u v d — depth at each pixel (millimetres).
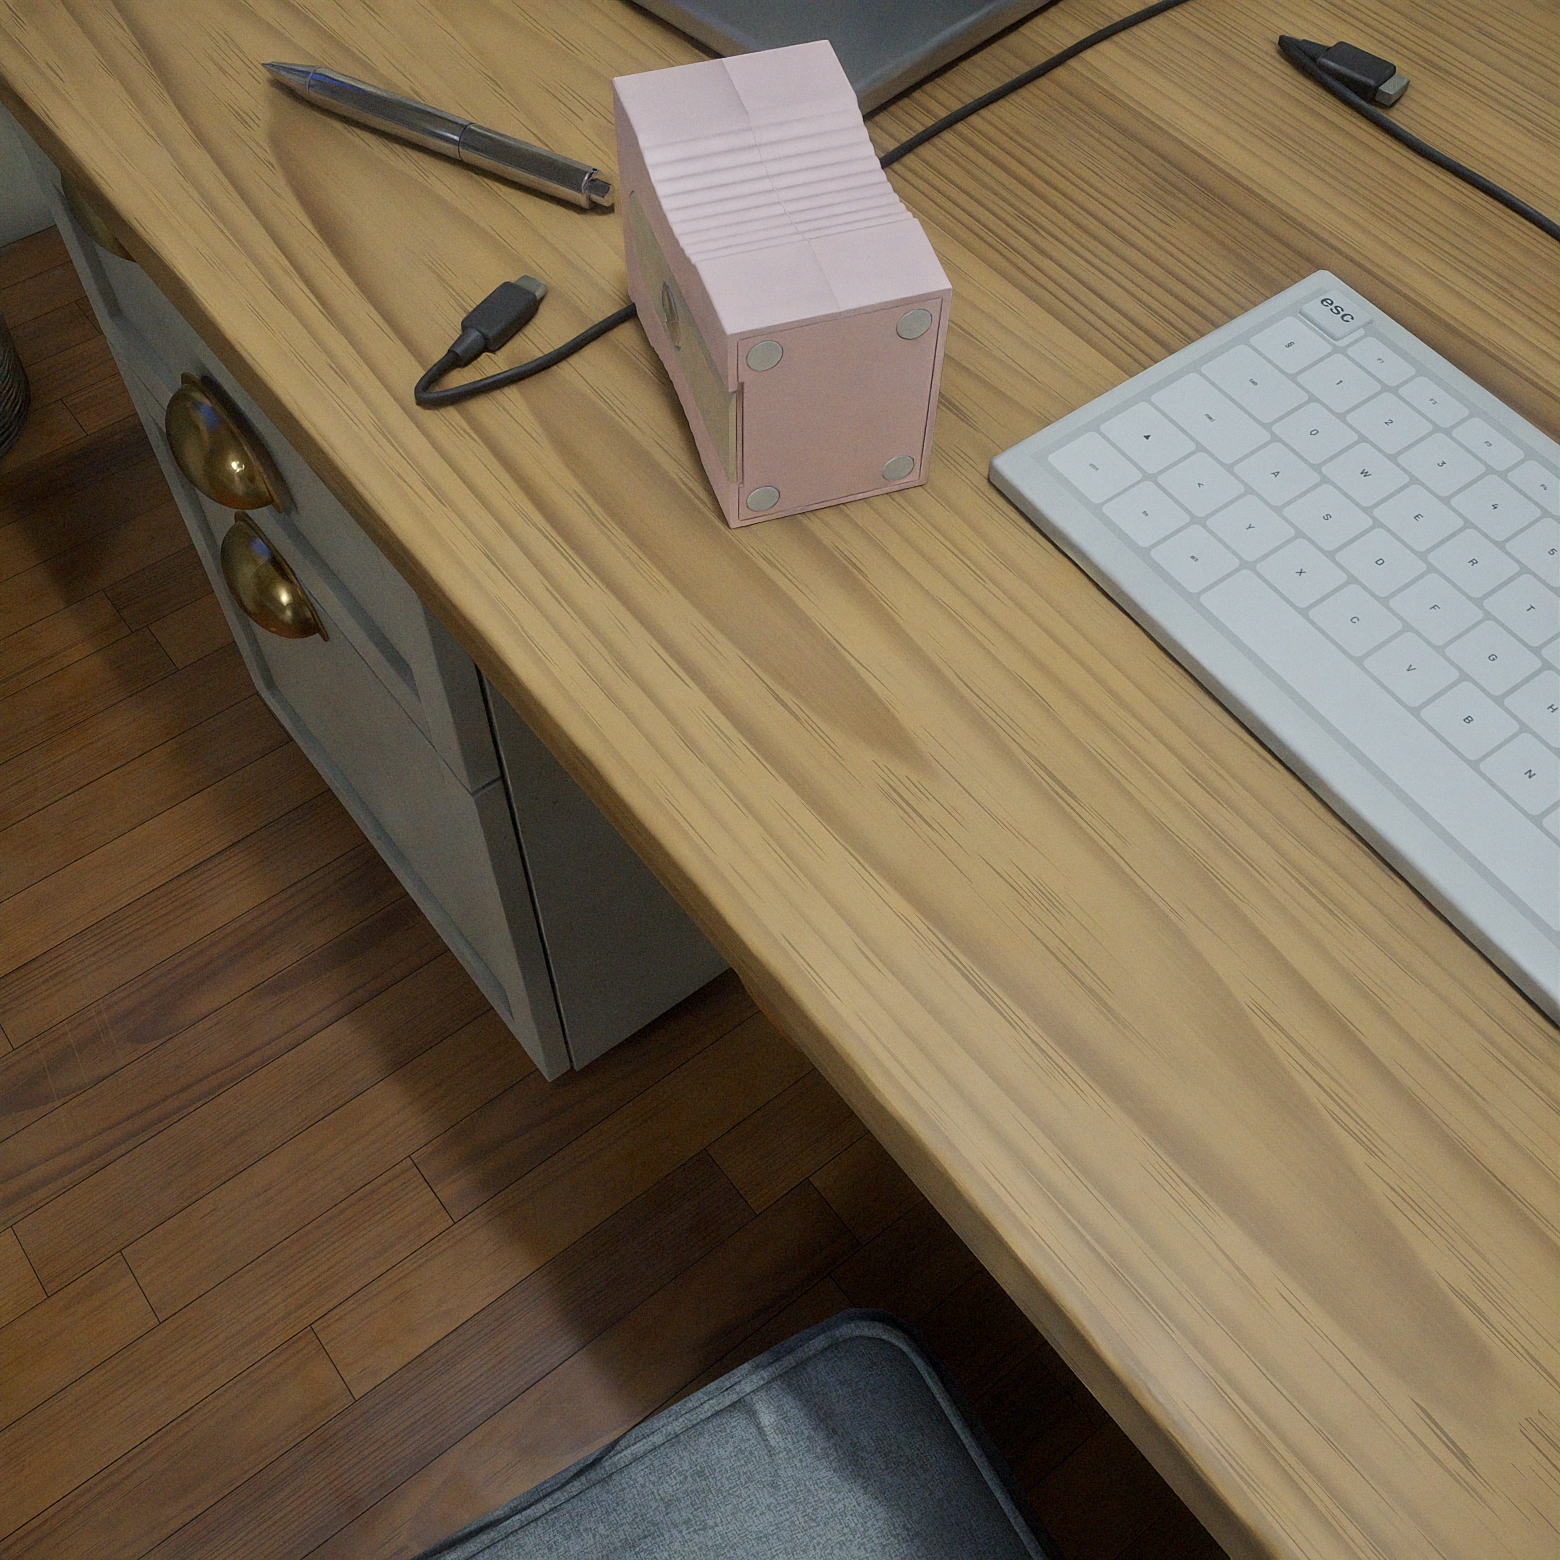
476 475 462
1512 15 594
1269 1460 318
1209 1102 359
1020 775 407
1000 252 518
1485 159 547
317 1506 995
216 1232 1089
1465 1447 320
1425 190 537
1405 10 595
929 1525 567
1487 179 541
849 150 435
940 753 410
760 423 421
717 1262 1080
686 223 419
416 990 1189
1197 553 433
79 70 568
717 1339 1052
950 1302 1067
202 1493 999
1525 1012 372
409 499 457
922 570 444
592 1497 579
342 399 479
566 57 575
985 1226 347
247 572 883
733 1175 1113
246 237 519
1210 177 540
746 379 406
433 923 1145
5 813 1271
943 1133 355
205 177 536
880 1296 1068
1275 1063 364
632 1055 1162
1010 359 491
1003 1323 1059
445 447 468
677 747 411
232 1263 1077
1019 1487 586
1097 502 444
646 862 417
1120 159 545
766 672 424
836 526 453
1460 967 378
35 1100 1139
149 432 1029
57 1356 1043
